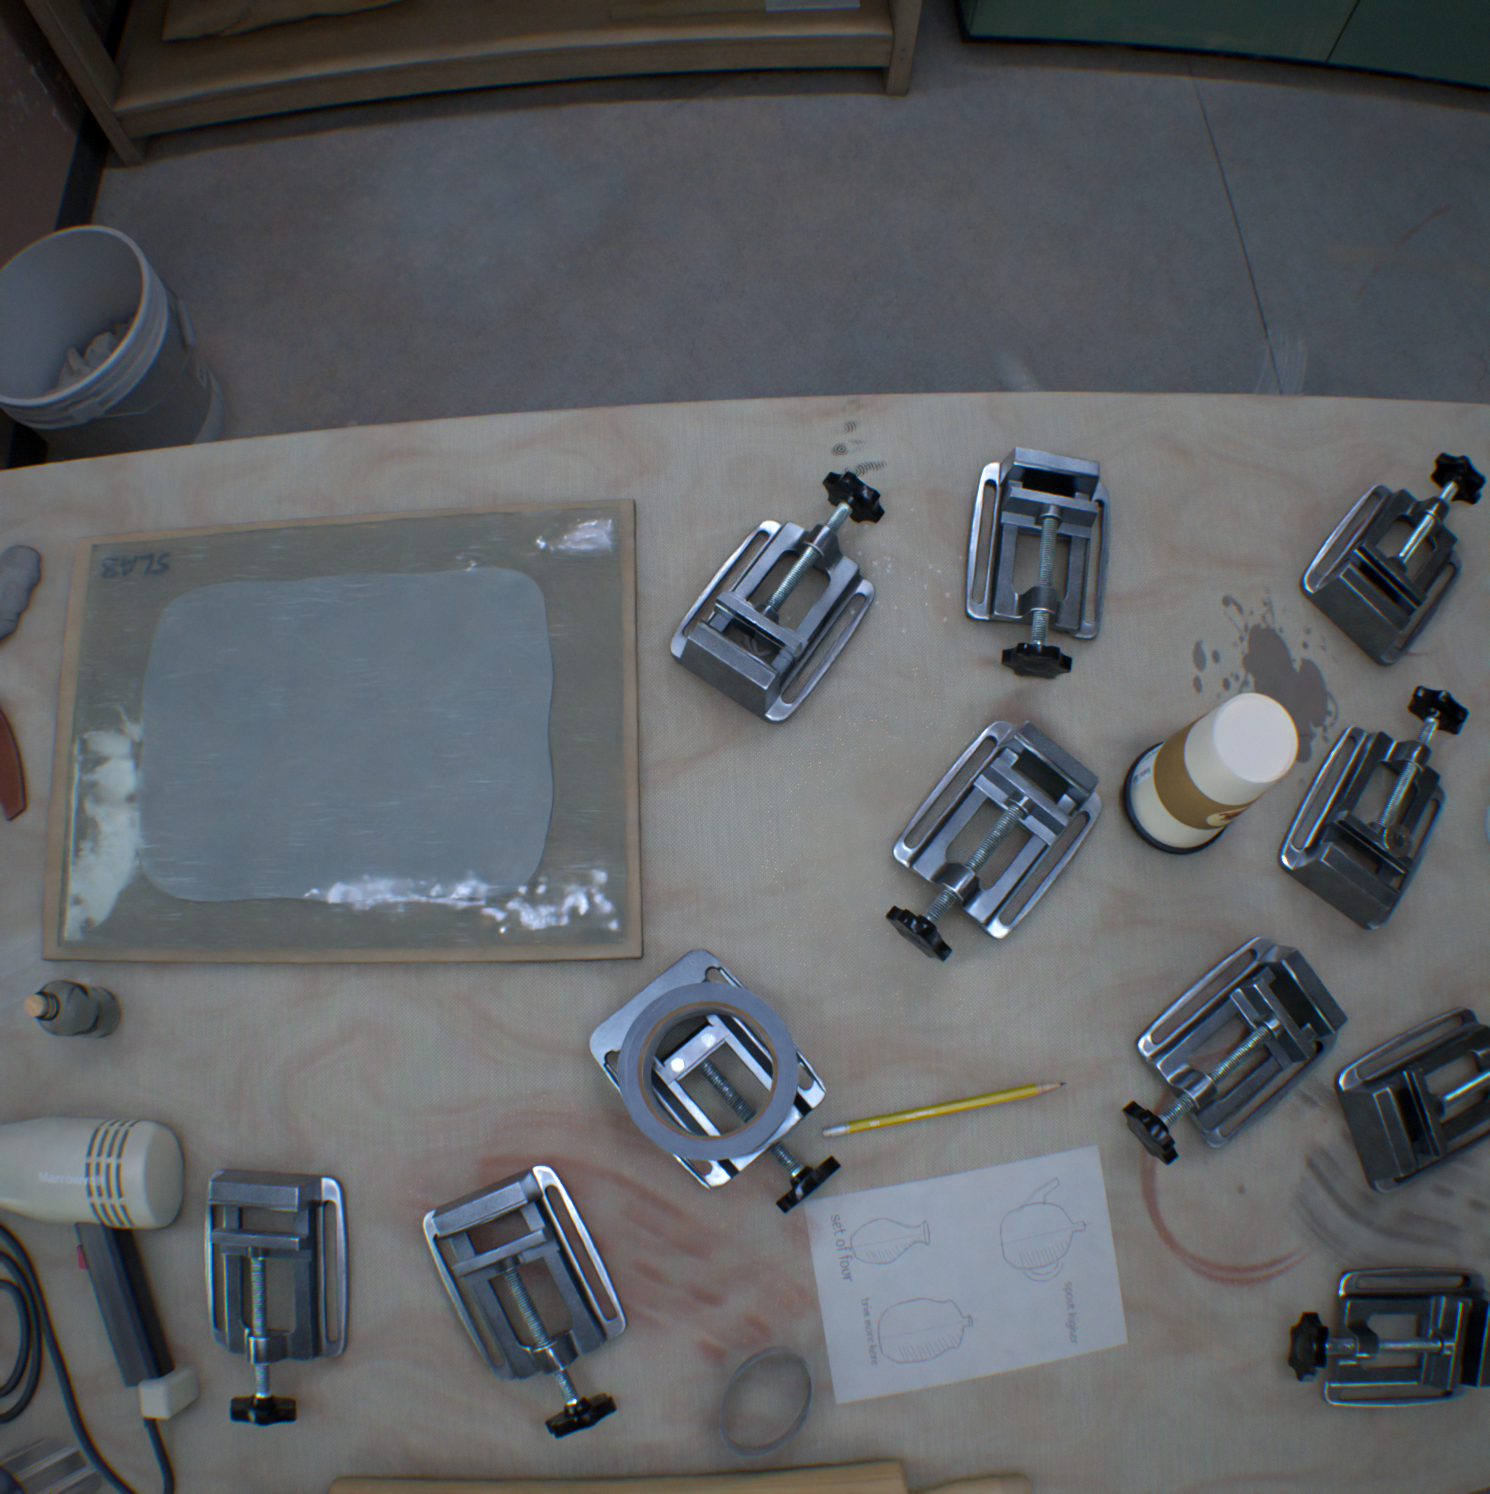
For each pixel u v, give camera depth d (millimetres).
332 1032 877
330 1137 859
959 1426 811
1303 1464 796
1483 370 1970
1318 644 944
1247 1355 818
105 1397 809
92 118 2019
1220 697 934
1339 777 908
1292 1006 860
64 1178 775
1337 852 855
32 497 978
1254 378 1956
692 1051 835
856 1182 853
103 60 1861
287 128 2085
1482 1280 814
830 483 922
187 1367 805
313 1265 819
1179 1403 811
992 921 883
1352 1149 853
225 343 1975
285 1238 792
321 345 1970
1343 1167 850
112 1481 786
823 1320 830
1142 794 871
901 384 1946
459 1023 879
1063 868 893
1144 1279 834
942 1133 861
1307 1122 858
